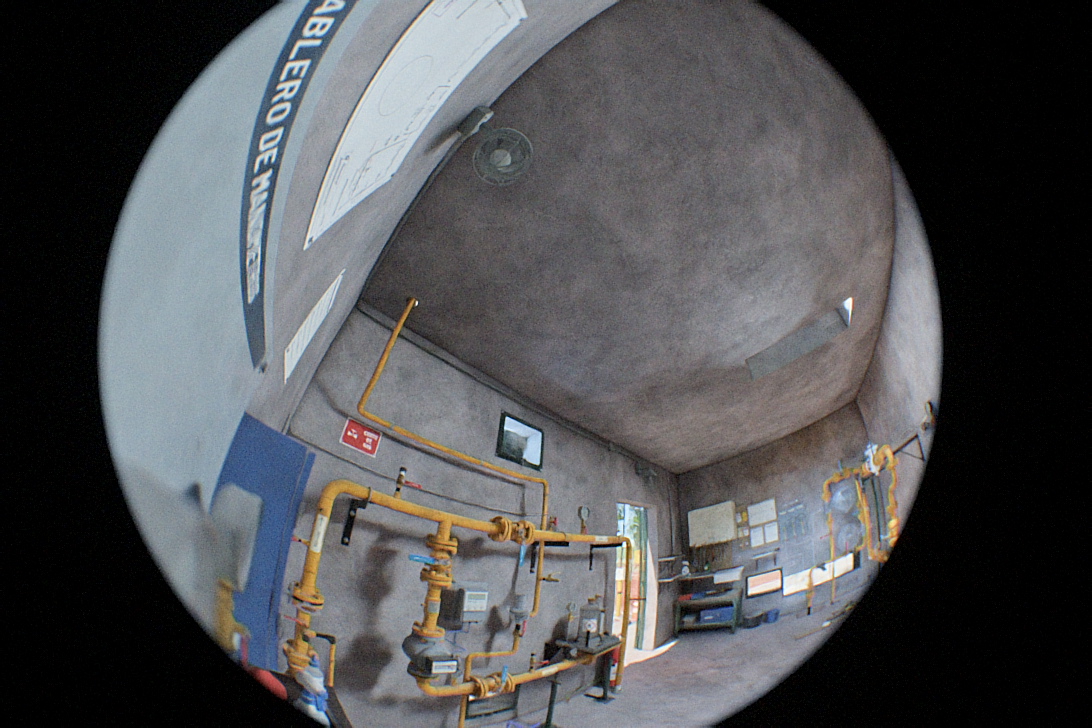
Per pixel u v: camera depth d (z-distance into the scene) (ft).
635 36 1.661
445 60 0.739
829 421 7.543
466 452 5.708
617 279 4.531
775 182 2.574
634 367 6.298
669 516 10.842
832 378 5.766
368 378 4.900
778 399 6.923
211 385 0.473
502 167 1.959
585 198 3.534
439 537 3.541
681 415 7.942
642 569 9.305
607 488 8.480
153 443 0.200
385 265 4.710
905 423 2.446
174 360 0.265
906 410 2.428
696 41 1.460
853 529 3.819
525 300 5.114
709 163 2.744
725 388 6.649
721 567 8.350
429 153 2.133
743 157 2.499
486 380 7.008
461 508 5.005
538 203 3.678
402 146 1.290
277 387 1.776
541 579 4.629
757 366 6.336
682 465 11.942
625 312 5.067
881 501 3.331
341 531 3.313
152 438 0.197
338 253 1.681
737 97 1.869
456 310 5.463
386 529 3.846
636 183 3.235
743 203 3.024
